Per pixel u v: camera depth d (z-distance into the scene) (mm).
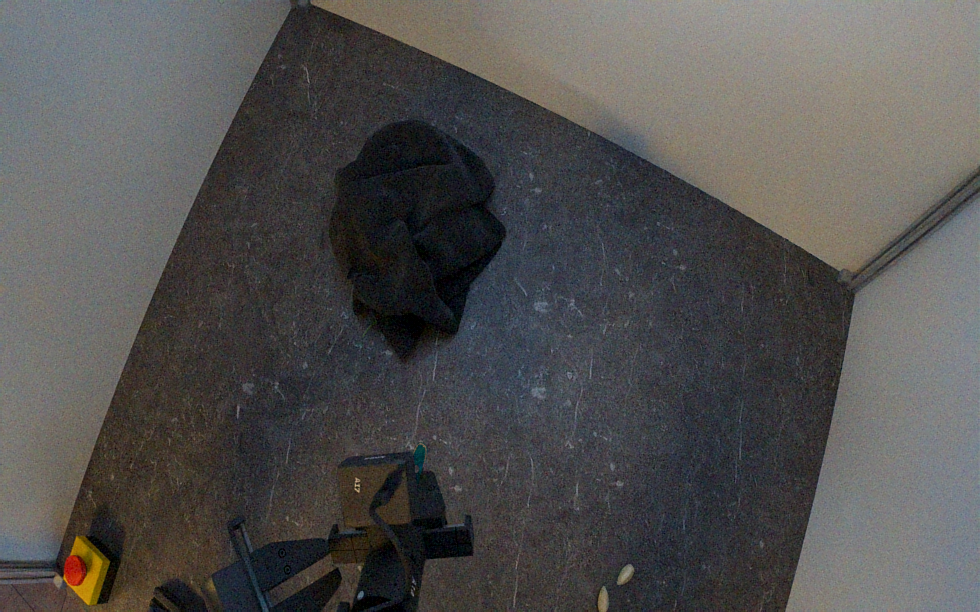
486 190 938
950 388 599
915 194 724
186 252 983
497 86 1048
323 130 1032
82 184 731
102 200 780
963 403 564
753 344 937
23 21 552
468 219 910
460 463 899
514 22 888
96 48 679
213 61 932
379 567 504
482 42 966
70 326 781
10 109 573
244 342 944
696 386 923
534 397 922
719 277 964
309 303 959
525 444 905
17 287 659
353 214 866
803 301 953
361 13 1053
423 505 602
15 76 566
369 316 953
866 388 817
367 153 900
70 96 662
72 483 862
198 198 1006
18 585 1652
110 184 787
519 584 857
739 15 668
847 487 781
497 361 935
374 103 1043
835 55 633
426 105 1041
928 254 733
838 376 922
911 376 696
